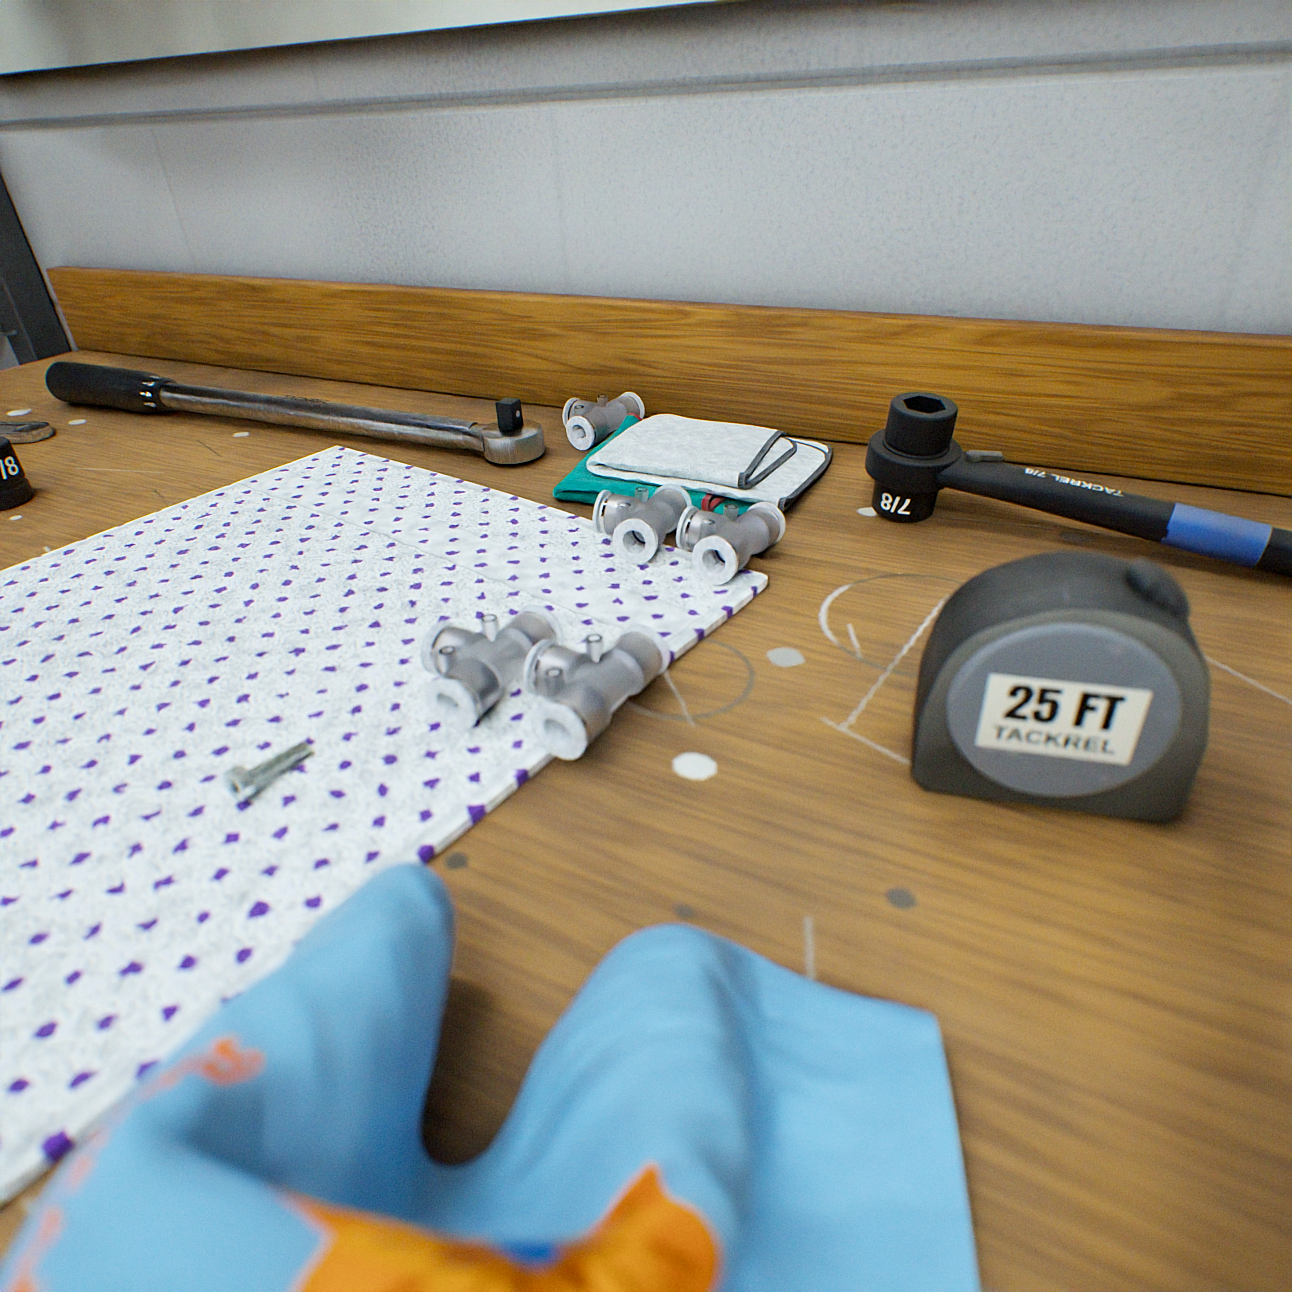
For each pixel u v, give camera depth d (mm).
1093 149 444
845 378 544
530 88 565
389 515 497
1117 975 230
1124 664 243
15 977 243
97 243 841
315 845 280
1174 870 259
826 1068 208
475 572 433
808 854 271
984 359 500
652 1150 144
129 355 877
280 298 736
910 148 482
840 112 489
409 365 707
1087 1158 192
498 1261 109
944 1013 224
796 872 266
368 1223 111
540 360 644
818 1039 213
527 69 560
